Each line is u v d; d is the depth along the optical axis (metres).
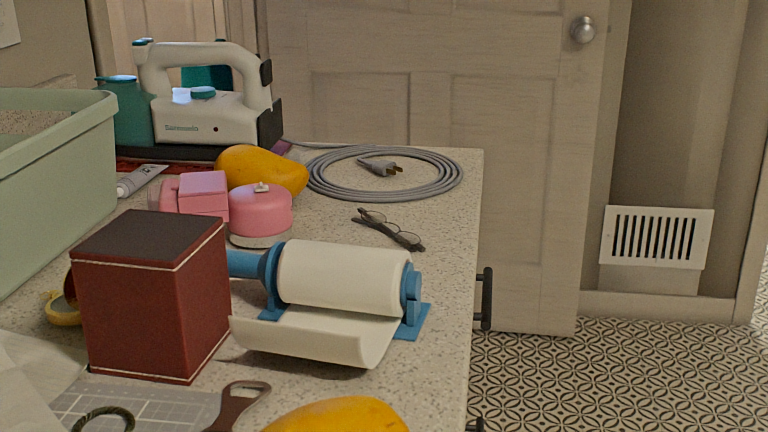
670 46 2.070
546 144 2.061
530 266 2.203
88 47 1.172
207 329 0.567
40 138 0.677
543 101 2.014
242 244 0.753
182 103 0.960
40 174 0.692
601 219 2.294
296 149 1.053
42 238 0.707
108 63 1.209
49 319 0.624
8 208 0.649
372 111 2.104
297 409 0.435
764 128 2.121
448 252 0.749
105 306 0.534
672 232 2.275
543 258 2.185
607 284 2.375
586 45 1.933
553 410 1.974
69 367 0.569
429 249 0.755
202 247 0.547
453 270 0.713
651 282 2.352
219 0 4.047
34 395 0.532
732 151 2.159
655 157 2.196
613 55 2.101
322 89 2.107
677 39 2.061
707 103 2.116
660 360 2.181
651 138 2.176
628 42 2.082
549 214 2.129
